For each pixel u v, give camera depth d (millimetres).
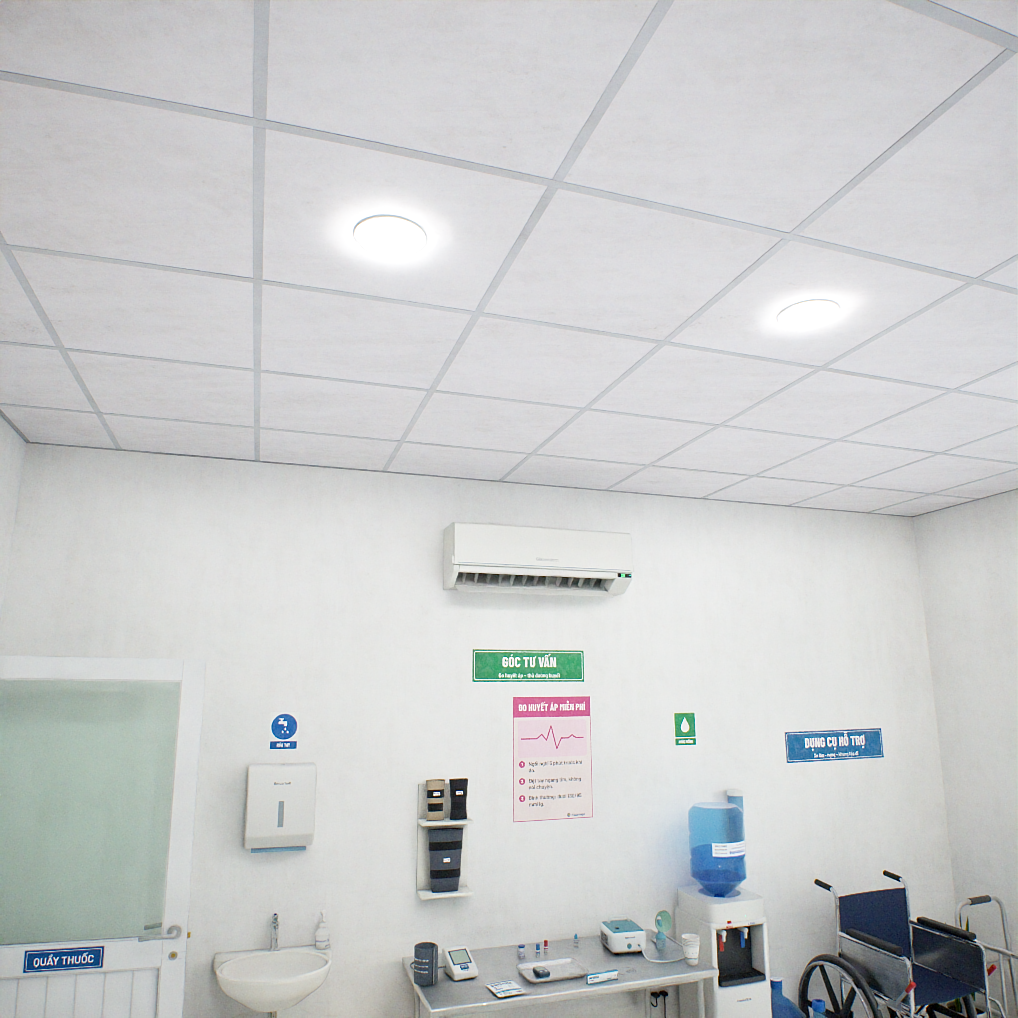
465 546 3568
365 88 1325
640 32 1207
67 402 2799
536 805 3620
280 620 3441
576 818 3671
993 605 4193
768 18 1177
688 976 3041
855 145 1464
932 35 1200
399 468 3690
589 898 3603
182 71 1277
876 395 2759
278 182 1577
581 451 3429
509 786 3603
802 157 1501
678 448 3384
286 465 3605
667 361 2476
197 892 3091
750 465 3651
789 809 4051
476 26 1196
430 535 3755
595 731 3800
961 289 2002
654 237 1783
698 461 3585
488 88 1327
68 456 3305
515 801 3593
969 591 4351
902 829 4254
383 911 3302
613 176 1565
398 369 2532
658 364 2499
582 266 1908
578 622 3902
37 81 1284
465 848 3461
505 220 1718
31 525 3197
